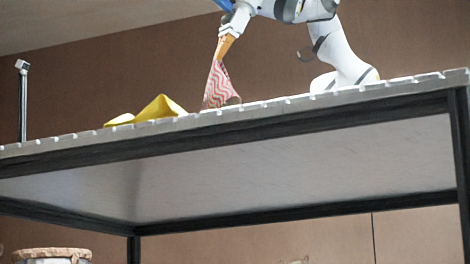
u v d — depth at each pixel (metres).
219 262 5.290
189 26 5.709
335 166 2.474
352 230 4.990
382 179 2.700
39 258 3.507
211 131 1.971
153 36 5.809
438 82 1.759
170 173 2.473
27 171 2.173
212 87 2.395
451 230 4.762
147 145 2.047
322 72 5.259
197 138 1.994
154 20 5.758
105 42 5.960
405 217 4.880
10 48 6.163
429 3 5.069
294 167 2.464
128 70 5.838
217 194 2.837
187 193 2.797
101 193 2.733
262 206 3.115
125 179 2.531
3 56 6.307
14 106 6.174
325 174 2.583
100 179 2.516
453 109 1.745
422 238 4.818
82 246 5.712
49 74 6.103
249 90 5.437
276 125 1.915
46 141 2.152
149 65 5.777
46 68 6.124
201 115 1.979
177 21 5.755
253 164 2.400
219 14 5.634
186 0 5.453
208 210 3.153
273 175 2.565
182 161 2.324
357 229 4.979
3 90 6.244
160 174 2.481
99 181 2.544
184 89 5.631
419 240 4.823
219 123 1.956
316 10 2.924
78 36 5.988
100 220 3.248
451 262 4.729
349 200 3.066
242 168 2.447
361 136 2.130
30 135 6.066
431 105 1.766
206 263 5.324
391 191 2.920
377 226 4.935
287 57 5.374
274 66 5.399
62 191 2.673
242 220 3.276
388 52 5.112
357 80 3.010
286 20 2.577
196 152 2.226
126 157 2.063
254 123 1.929
